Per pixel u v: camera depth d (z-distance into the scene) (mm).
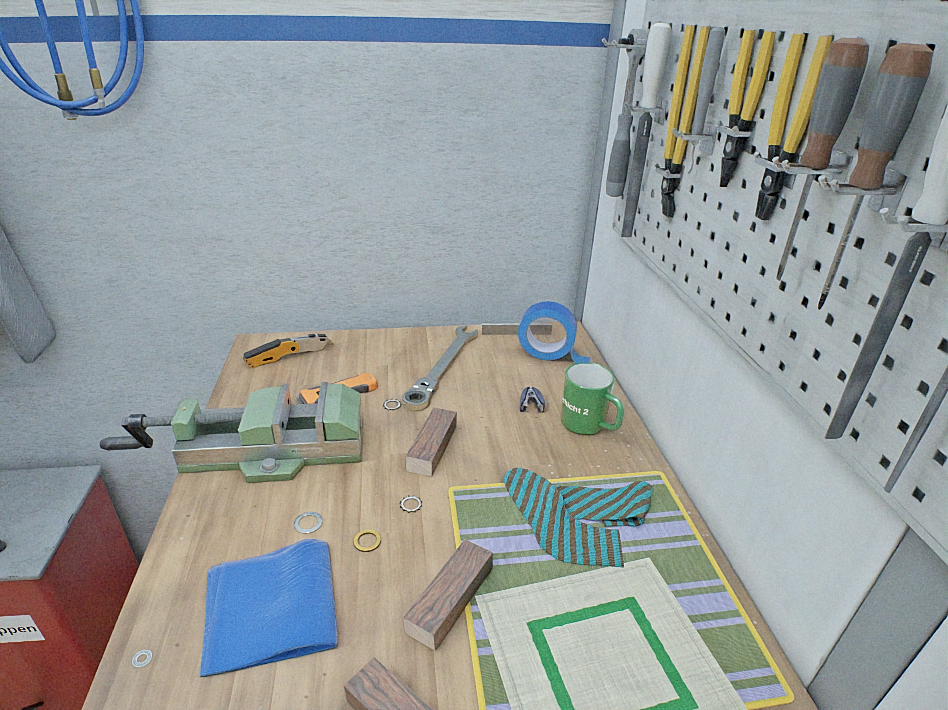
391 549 743
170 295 1210
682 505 818
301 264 1213
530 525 778
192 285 1205
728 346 729
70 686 1308
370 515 792
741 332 672
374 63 1034
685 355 840
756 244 635
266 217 1153
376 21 999
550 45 1056
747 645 635
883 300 432
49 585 1145
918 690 462
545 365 1137
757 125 621
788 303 587
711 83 675
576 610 668
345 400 887
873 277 477
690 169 732
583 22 1042
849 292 505
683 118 751
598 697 582
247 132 1066
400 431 950
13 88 974
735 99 639
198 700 570
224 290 1221
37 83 975
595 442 938
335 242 1198
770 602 661
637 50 842
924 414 406
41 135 1019
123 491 1465
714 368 764
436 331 1243
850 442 511
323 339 1155
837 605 554
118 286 1185
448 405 1015
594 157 1171
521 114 1113
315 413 911
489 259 1264
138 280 1184
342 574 708
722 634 646
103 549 1367
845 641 543
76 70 974
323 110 1064
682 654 623
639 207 972
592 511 797
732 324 689
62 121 1012
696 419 817
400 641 634
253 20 973
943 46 400
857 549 527
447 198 1181
